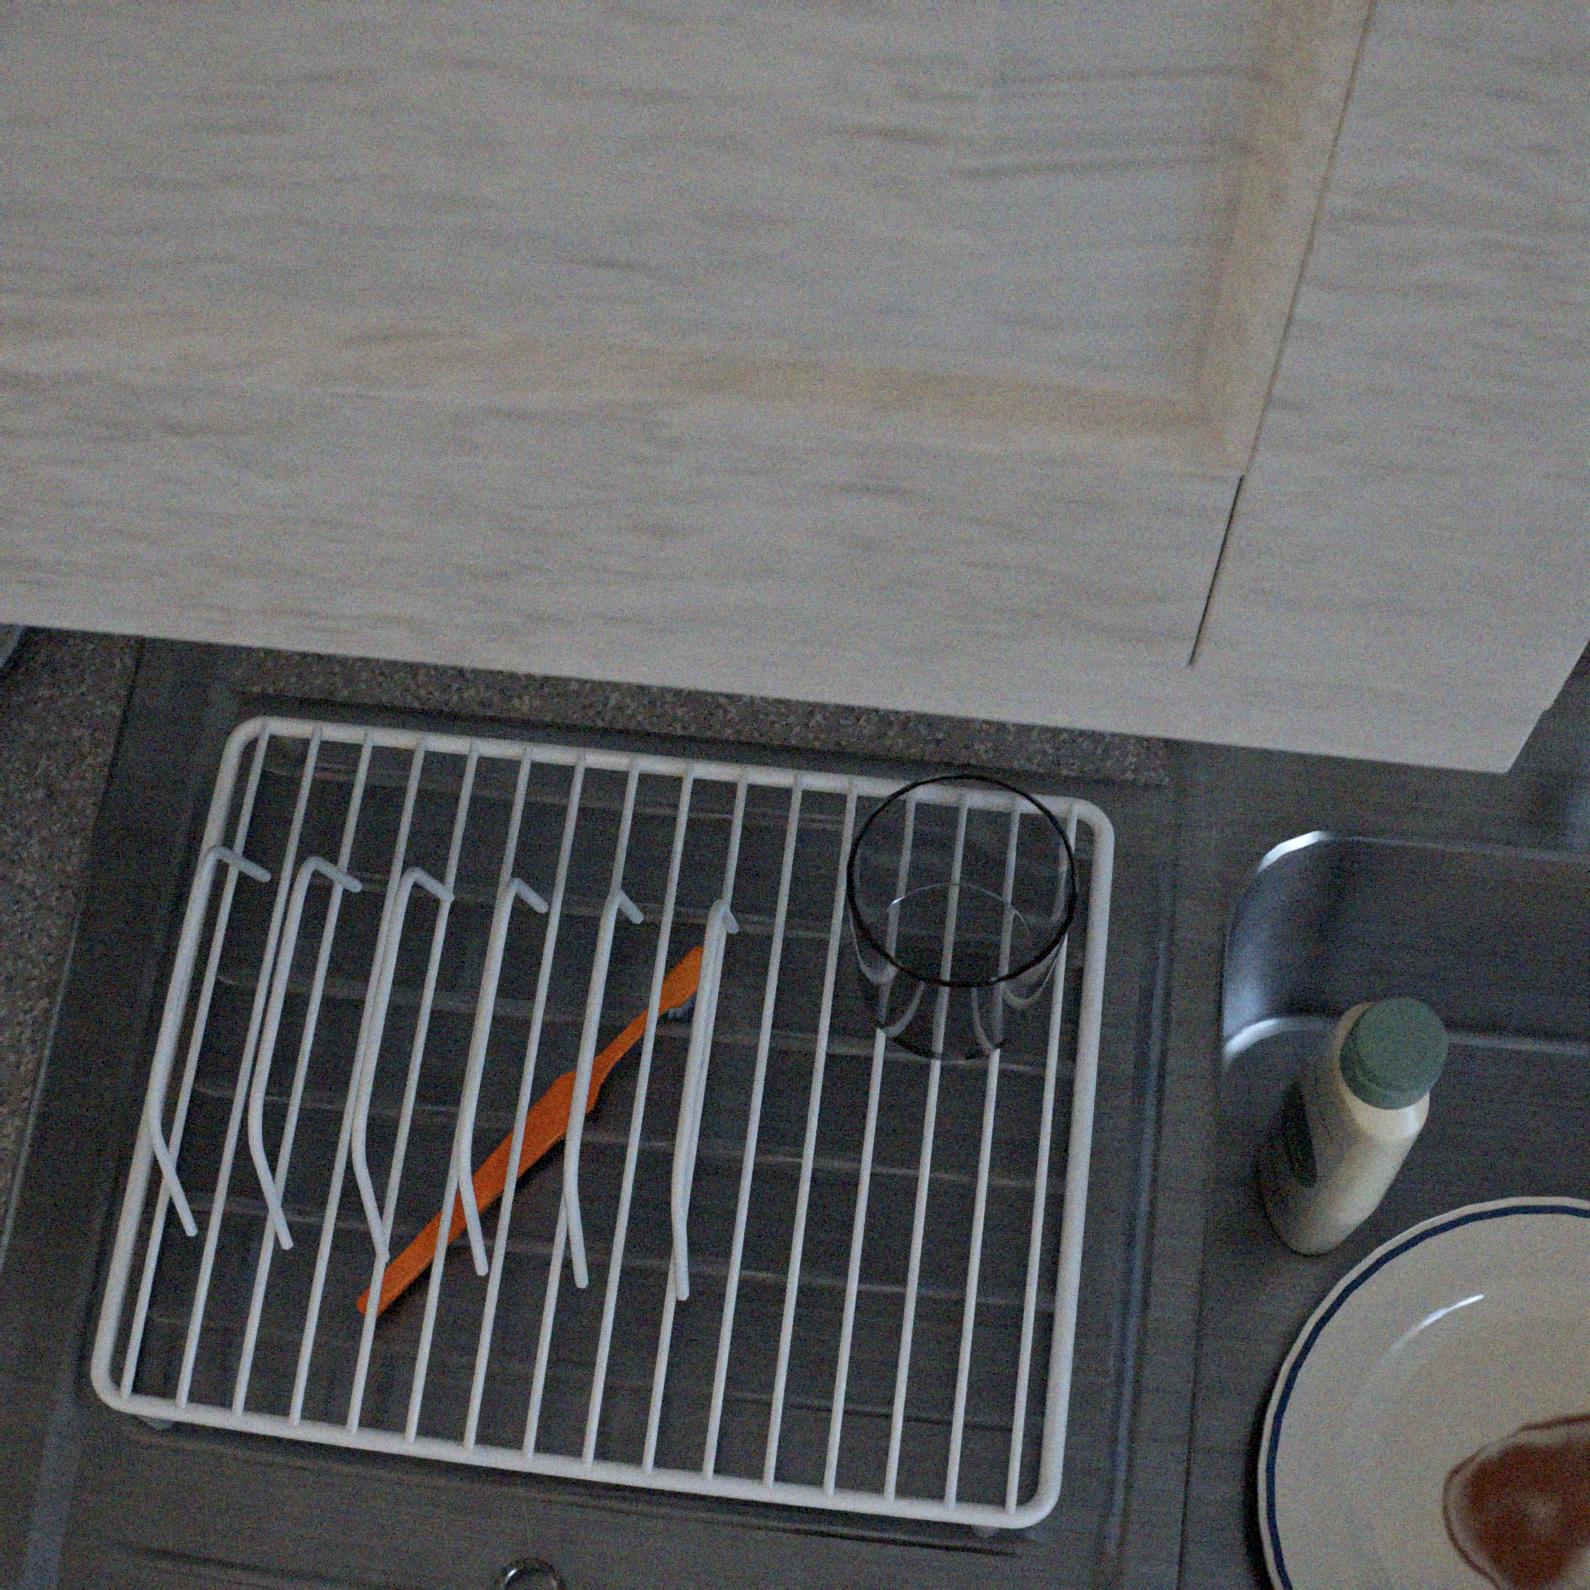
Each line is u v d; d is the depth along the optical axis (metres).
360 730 0.942
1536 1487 0.999
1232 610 0.431
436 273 0.374
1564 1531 0.990
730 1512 0.842
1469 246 0.329
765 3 0.305
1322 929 1.015
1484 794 0.948
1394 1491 1.000
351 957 0.931
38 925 0.933
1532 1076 1.080
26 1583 0.828
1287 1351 1.031
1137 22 0.305
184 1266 0.882
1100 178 0.335
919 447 0.396
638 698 0.970
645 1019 0.903
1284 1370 1.007
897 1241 0.885
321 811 0.956
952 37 0.307
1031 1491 0.847
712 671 0.486
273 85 0.330
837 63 0.314
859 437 0.395
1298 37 0.304
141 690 0.970
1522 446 0.372
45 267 0.385
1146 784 0.955
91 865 0.939
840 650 0.472
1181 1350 0.860
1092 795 0.956
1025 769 0.956
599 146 0.335
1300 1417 1.000
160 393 0.406
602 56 0.318
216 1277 0.880
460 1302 0.876
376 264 0.373
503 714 0.968
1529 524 0.392
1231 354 0.368
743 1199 0.864
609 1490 0.848
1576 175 0.312
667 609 0.457
